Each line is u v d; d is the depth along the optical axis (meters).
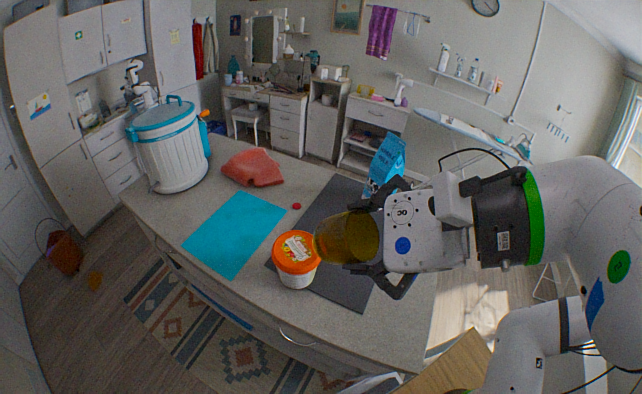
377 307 0.497
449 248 0.202
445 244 0.205
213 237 0.603
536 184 0.137
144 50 1.415
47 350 0.487
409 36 1.682
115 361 0.763
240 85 2.404
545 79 1.207
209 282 0.663
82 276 1.096
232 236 0.615
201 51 2.308
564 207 0.112
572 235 0.099
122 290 1.151
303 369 1.032
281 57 2.325
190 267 0.681
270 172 0.846
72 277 1.046
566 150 1.404
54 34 0.453
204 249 0.568
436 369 0.407
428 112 1.808
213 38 2.314
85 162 1.200
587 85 0.901
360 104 1.982
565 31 0.777
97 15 0.765
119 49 1.164
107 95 1.467
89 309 0.935
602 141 0.992
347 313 0.482
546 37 0.961
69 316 0.807
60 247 0.896
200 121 0.804
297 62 2.329
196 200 0.709
